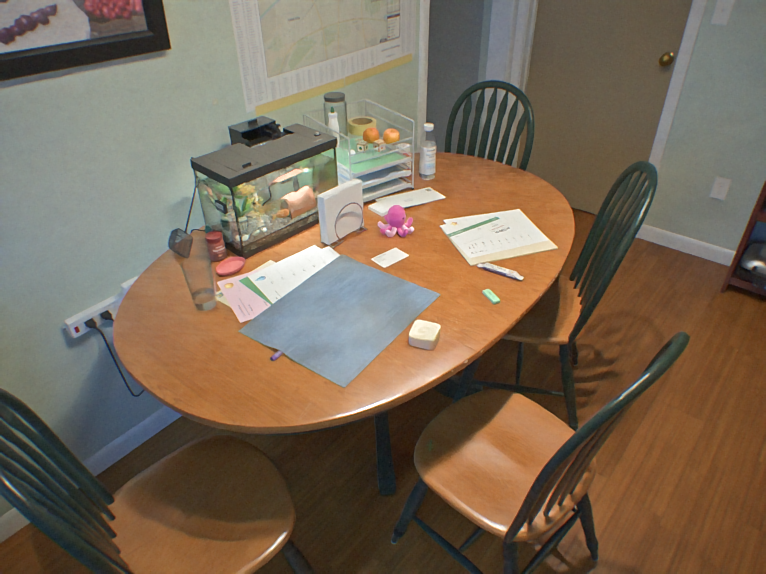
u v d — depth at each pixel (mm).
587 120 3241
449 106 3689
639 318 2674
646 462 2018
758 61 2539
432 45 3561
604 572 1702
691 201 3001
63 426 1847
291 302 1551
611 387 2316
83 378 1840
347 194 1764
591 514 1616
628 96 3040
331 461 2042
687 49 2678
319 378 1325
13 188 1474
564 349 1941
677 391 2293
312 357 1381
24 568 1739
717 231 2987
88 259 1706
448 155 2379
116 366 1923
